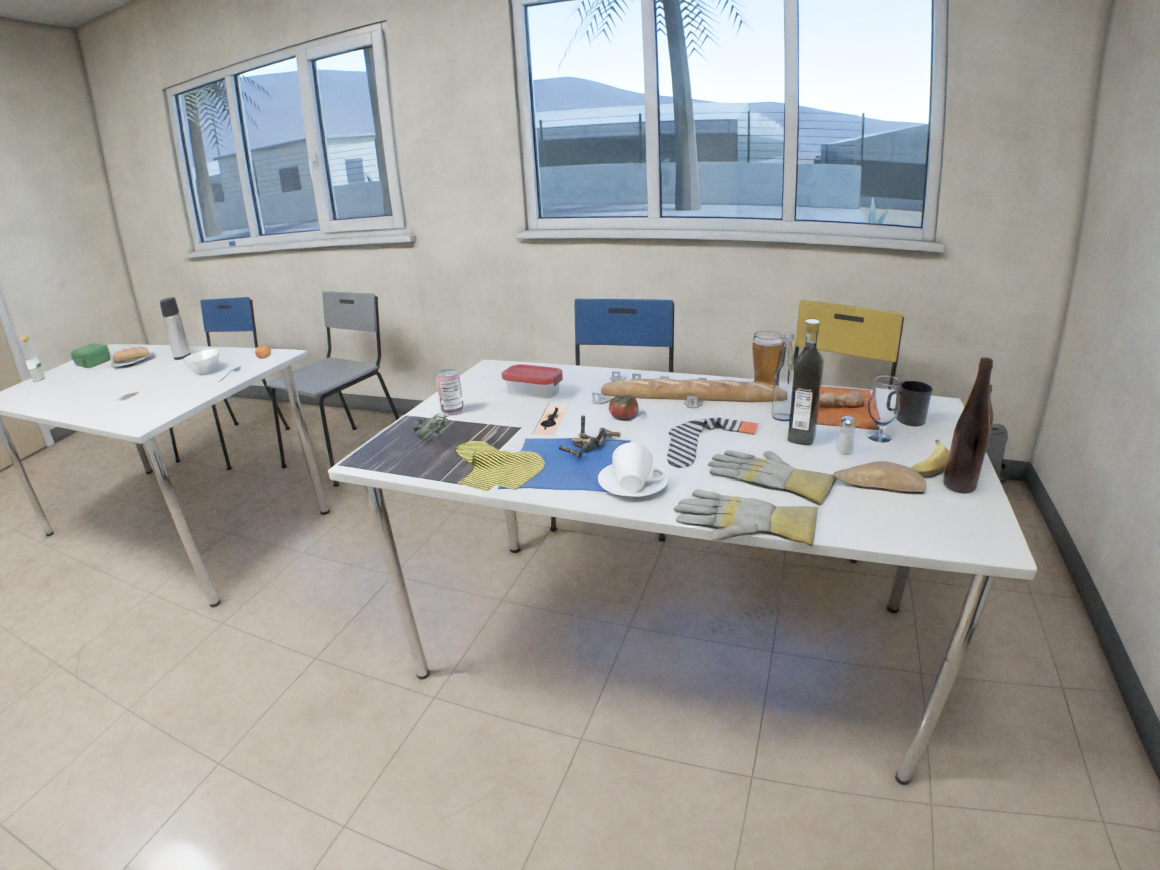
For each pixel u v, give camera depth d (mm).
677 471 1331
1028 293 2201
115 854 1178
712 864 1210
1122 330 1686
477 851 1265
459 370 3297
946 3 1861
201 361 2113
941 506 1143
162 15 2892
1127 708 1385
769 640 1828
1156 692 1270
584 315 2483
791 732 1516
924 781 1326
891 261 2353
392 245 3093
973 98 1966
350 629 1953
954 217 2189
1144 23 1469
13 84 2877
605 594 2072
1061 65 1788
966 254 2232
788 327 2623
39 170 3124
